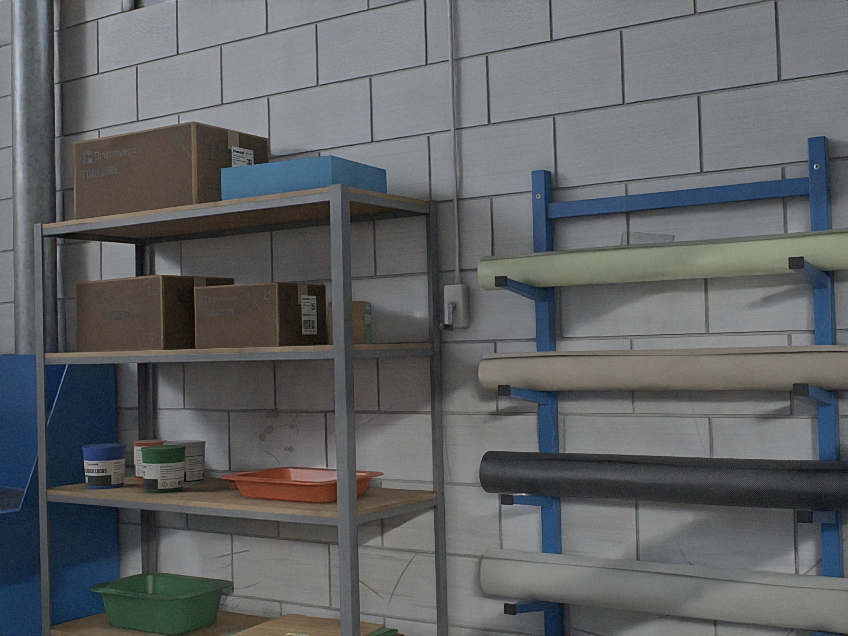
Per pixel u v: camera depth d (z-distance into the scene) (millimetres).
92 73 3989
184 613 3290
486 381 2916
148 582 3592
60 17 4092
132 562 3854
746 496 2527
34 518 3579
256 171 3028
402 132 3242
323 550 3390
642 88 2835
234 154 3299
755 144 2674
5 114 4265
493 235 3080
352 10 3347
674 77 2788
